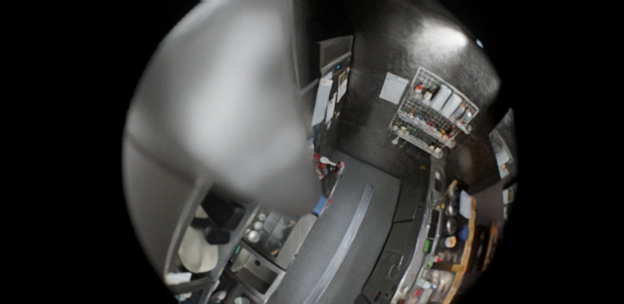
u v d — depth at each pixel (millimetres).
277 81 70
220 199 475
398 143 1578
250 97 60
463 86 552
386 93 1137
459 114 702
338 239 1741
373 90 1192
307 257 1604
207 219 503
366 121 1591
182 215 198
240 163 87
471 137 795
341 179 2213
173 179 167
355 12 588
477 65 295
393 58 808
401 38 616
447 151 1158
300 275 1457
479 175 948
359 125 1711
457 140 963
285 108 93
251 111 65
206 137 55
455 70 513
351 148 2226
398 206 1824
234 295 681
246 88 54
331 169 1360
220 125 56
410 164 1740
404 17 438
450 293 451
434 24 329
